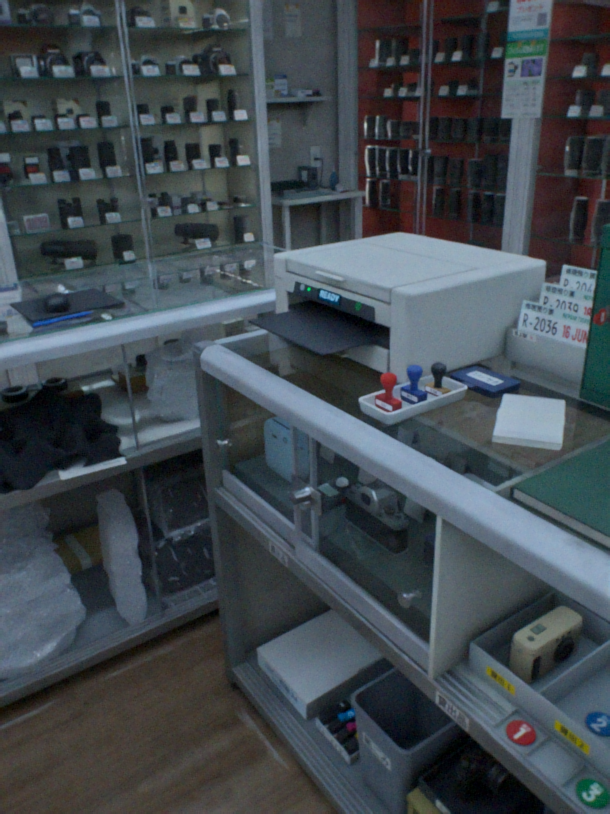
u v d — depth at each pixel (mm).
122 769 1549
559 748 876
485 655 963
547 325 1189
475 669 990
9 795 1499
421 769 1271
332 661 1637
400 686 1413
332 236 4407
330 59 3996
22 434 1667
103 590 1987
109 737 1628
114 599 1950
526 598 1065
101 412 1812
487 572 976
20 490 1511
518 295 1230
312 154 4122
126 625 1852
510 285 1208
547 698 917
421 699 1460
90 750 1597
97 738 1627
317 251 1388
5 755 1592
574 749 865
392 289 1107
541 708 896
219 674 1796
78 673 1814
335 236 4421
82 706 1714
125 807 1466
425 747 1245
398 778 1265
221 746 1596
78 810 1463
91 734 1638
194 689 1753
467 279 1146
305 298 1404
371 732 1297
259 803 1464
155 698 1730
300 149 4073
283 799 1471
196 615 1919
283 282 1370
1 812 1464
